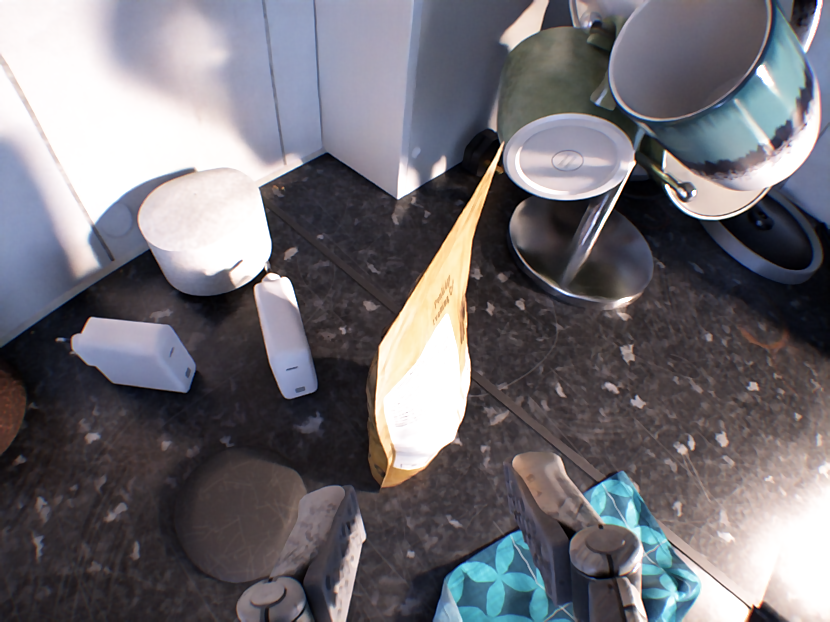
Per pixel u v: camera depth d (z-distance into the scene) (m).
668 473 0.306
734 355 0.377
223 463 0.278
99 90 0.271
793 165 0.209
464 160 0.472
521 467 0.096
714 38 0.225
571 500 0.080
